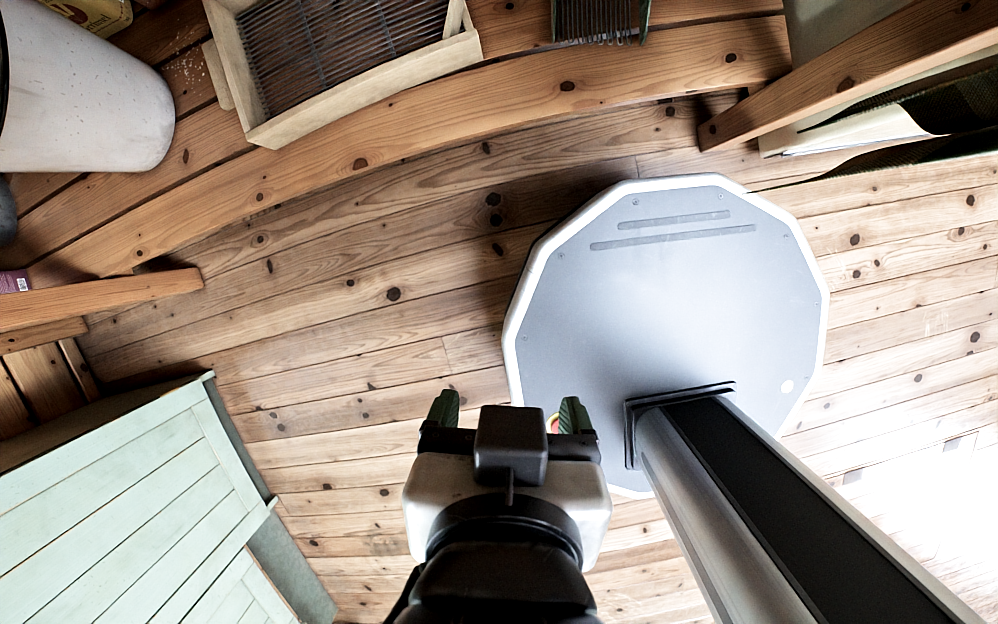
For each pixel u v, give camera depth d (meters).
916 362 0.707
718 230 0.415
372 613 1.069
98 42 0.317
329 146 0.449
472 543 0.118
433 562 0.116
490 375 0.773
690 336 0.459
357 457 0.861
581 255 0.437
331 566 1.004
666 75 0.400
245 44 0.401
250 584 0.733
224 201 0.476
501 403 0.794
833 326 0.696
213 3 0.346
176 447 0.656
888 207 0.610
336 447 0.857
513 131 0.628
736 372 0.470
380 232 0.696
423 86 0.421
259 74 0.407
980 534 0.871
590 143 0.626
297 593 0.926
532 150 0.637
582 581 0.111
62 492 0.433
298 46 0.408
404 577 0.993
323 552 0.986
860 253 0.645
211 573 0.646
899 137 0.481
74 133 0.313
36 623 0.353
